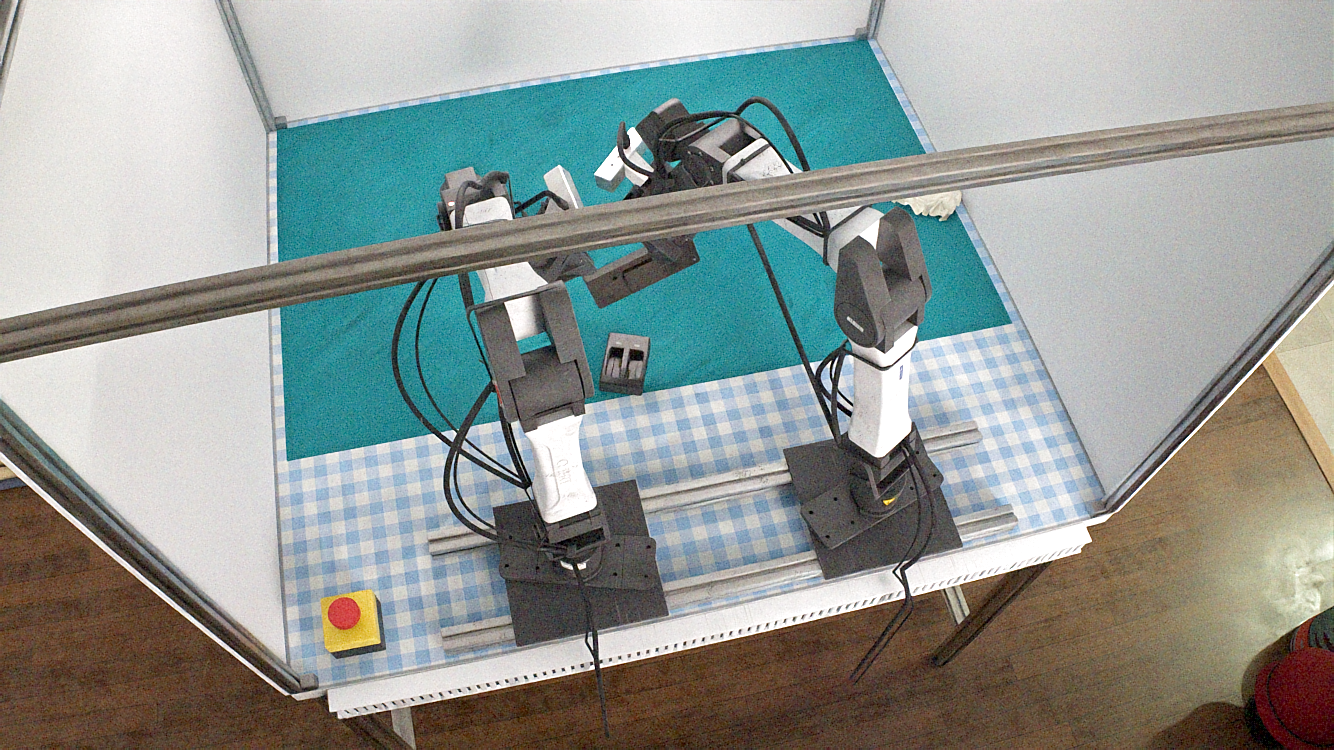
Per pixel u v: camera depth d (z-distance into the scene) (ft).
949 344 5.033
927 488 3.958
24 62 2.538
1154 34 3.608
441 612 4.273
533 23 5.618
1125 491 4.325
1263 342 3.277
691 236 4.240
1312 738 5.993
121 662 6.794
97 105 3.070
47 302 2.503
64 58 2.831
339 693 4.085
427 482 4.591
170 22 4.035
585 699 6.785
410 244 1.943
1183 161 3.610
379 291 5.138
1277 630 7.053
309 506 4.514
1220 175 3.420
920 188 2.095
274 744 6.549
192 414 3.574
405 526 4.476
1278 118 2.218
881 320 3.391
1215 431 7.946
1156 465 4.121
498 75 5.886
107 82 3.189
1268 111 2.209
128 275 3.151
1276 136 2.223
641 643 4.233
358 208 5.426
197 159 4.188
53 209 2.625
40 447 2.206
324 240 5.308
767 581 4.273
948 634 7.055
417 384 4.856
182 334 3.620
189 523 3.316
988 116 5.044
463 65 5.757
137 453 2.968
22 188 2.442
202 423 3.673
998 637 7.043
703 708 6.767
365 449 4.671
